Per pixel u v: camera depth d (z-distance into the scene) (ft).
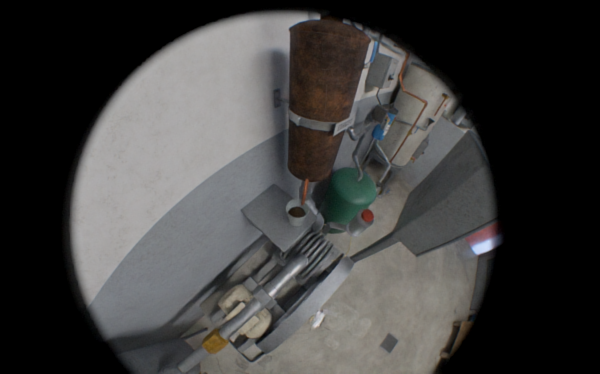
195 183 1.175
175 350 1.747
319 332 3.818
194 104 0.705
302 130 0.974
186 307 2.607
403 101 2.977
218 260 2.460
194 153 0.977
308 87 0.668
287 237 1.835
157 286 1.510
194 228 1.523
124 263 0.932
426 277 4.295
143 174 0.740
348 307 4.112
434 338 3.163
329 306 4.160
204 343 1.332
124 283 1.012
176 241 1.402
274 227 1.893
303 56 0.510
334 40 0.379
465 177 0.492
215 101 0.794
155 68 0.368
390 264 4.639
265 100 1.076
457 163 0.633
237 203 1.864
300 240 2.479
